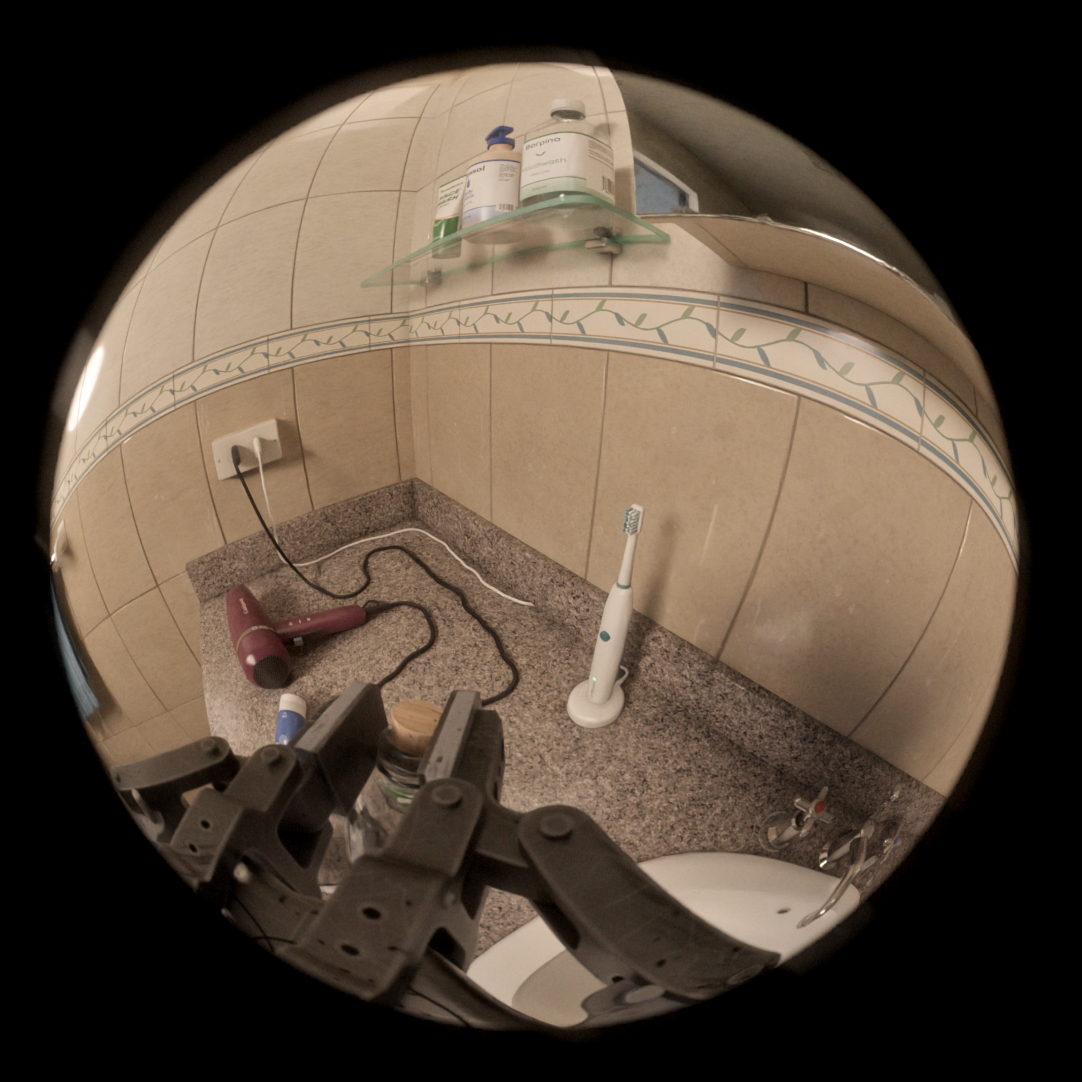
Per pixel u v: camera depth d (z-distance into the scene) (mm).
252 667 355
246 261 324
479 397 543
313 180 288
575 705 407
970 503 108
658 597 420
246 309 387
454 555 690
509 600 594
